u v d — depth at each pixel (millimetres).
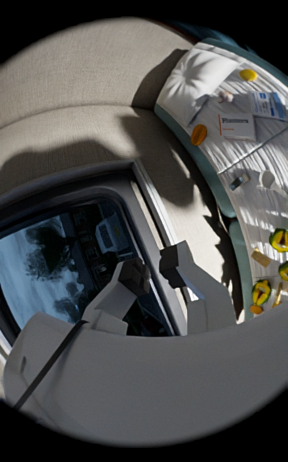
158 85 402
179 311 341
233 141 272
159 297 370
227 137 267
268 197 243
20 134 269
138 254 380
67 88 265
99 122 422
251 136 181
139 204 376
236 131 213
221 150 331
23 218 274
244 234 368
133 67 245
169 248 60
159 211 355
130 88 404
